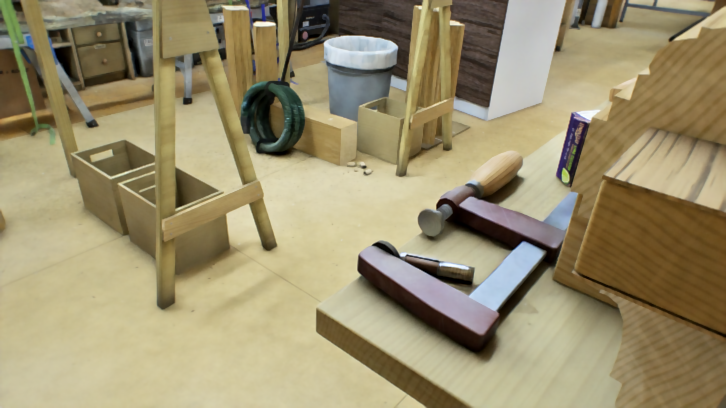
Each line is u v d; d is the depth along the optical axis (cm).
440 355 31.9
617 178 16.0
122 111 301.1
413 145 260.9
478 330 31.6
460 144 280.4
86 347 143.6
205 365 139.7
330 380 137.0
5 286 164.3
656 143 18.6
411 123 233.2
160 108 136.9
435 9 246.9
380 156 259.3
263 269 177.2
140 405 128.0
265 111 268.9
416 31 253.0
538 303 36.6
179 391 132.0
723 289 15.2
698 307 15.8
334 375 138.5
